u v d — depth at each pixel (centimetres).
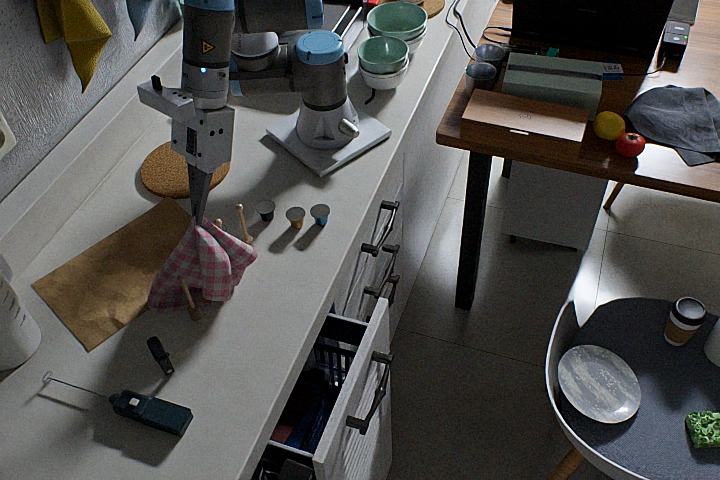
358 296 143.7
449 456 180.4
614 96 160.8
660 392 135.4
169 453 96.3
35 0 116.7
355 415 116.4
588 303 211.4
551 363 134.8
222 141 94.6
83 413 101.2
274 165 136.3
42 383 104.9
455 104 161.5
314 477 119.2
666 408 133.0
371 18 158.4
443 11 172.6
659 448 127.7
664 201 239.1
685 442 128.3
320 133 135.1
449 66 182.7
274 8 93.9
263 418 99.3
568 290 215.1
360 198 128.9
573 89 151.0
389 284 174.1
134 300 114.8
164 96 87.5
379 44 150.7
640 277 217.2
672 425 130.6
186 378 104.4
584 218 208.3
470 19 197.1
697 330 144.6
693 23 179.4
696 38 175.3
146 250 122.3
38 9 117.4
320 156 135.1
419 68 156.4
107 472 94.9
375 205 131.9
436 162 196.7
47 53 122.3
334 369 135.0
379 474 156.8
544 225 215.9
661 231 229.8
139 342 109.2
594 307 210.3
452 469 178.0
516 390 192.5
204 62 88.7
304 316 111.2
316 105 130.9
